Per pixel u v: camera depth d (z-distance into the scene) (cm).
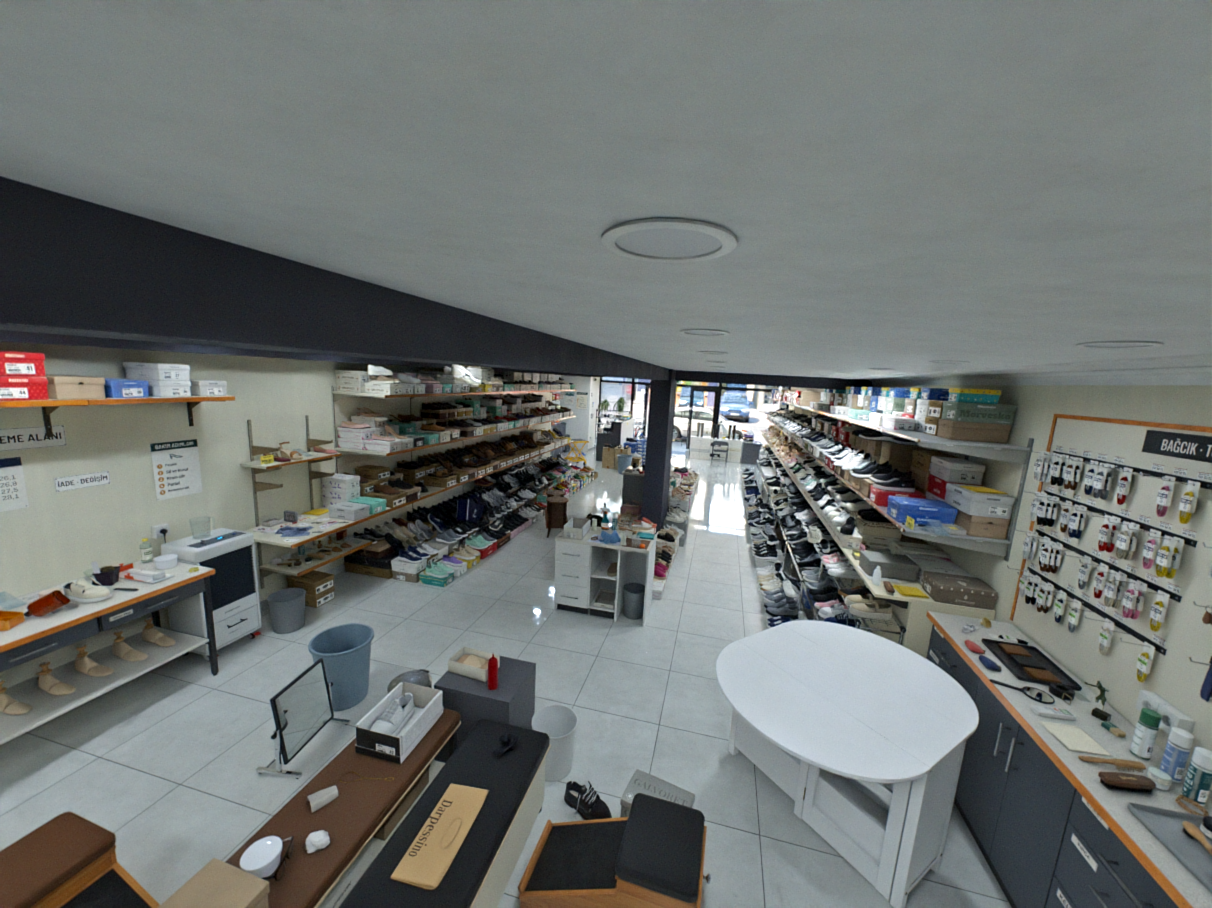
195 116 33.3
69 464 284.8
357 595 452.6
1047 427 266.7
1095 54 22.8
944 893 210.1
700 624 433.3
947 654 269.5
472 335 136.0
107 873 176.1
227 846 213.5
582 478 946.5
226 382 369.9
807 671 246.4
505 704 244.5
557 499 641.9
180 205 53.3
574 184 41.5
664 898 172.6
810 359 263.2
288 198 49.0
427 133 33.9
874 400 465.2
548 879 194.6
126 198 51.9
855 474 403.4
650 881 172.3
